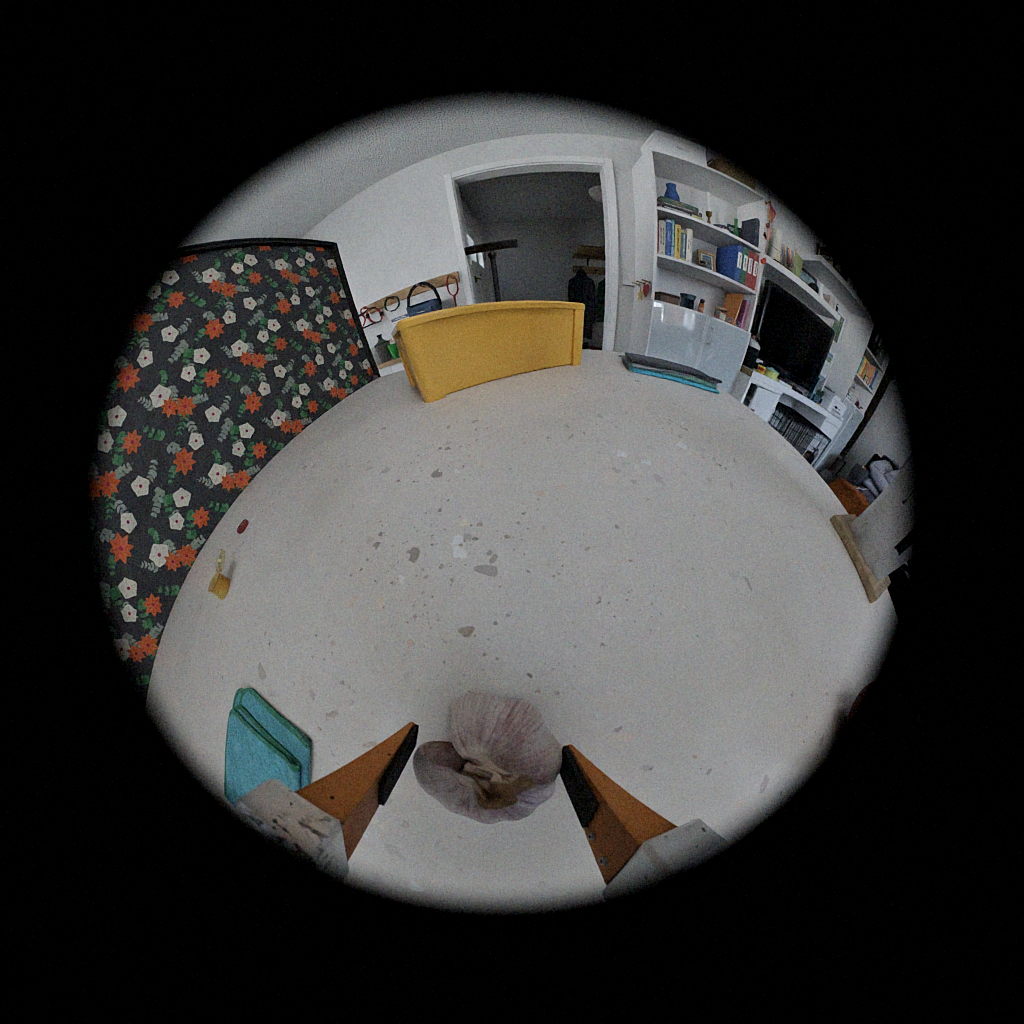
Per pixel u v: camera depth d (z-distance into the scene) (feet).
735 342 1.905
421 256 2.473
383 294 3.131
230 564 0.460
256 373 0.879
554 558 0.397
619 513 0.445
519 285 5.804
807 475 0.379
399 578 0.403
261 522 0.618
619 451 0.599
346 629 0.325
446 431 0.811
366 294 3.064
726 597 0.259
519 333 1.059
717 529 0.362
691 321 2.070
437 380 1.033
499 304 0.857
